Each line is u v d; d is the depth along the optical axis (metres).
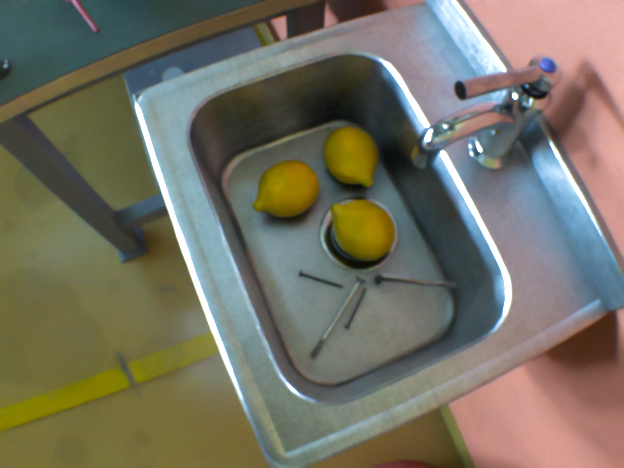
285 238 0.580
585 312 0.434
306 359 0.540
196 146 0.510
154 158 0.473
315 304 0.558
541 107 0.373
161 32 0.609
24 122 0.712
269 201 0.545
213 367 1.259
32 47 0.606
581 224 0.435
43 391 1.222
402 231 0.585
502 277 0.451
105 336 1.275
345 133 0.560
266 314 0.519
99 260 1.338
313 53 0.514
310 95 0.564
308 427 0.403
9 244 1.346
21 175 1.413
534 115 0.382
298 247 0.577
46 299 1.300
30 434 1.183
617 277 0.405
